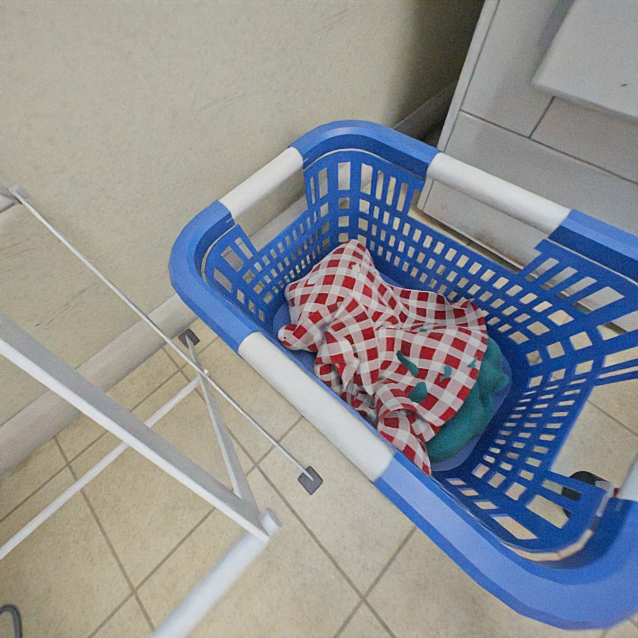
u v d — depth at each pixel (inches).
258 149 17.76
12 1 8.50
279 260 19.92
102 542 16.98
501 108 16.19
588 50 11.78
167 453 4.30
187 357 12.88
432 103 28.31
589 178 15.47
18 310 13.84
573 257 13.82
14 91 9.58
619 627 14.08
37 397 17.58
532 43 13.65
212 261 15.41
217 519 17.10
